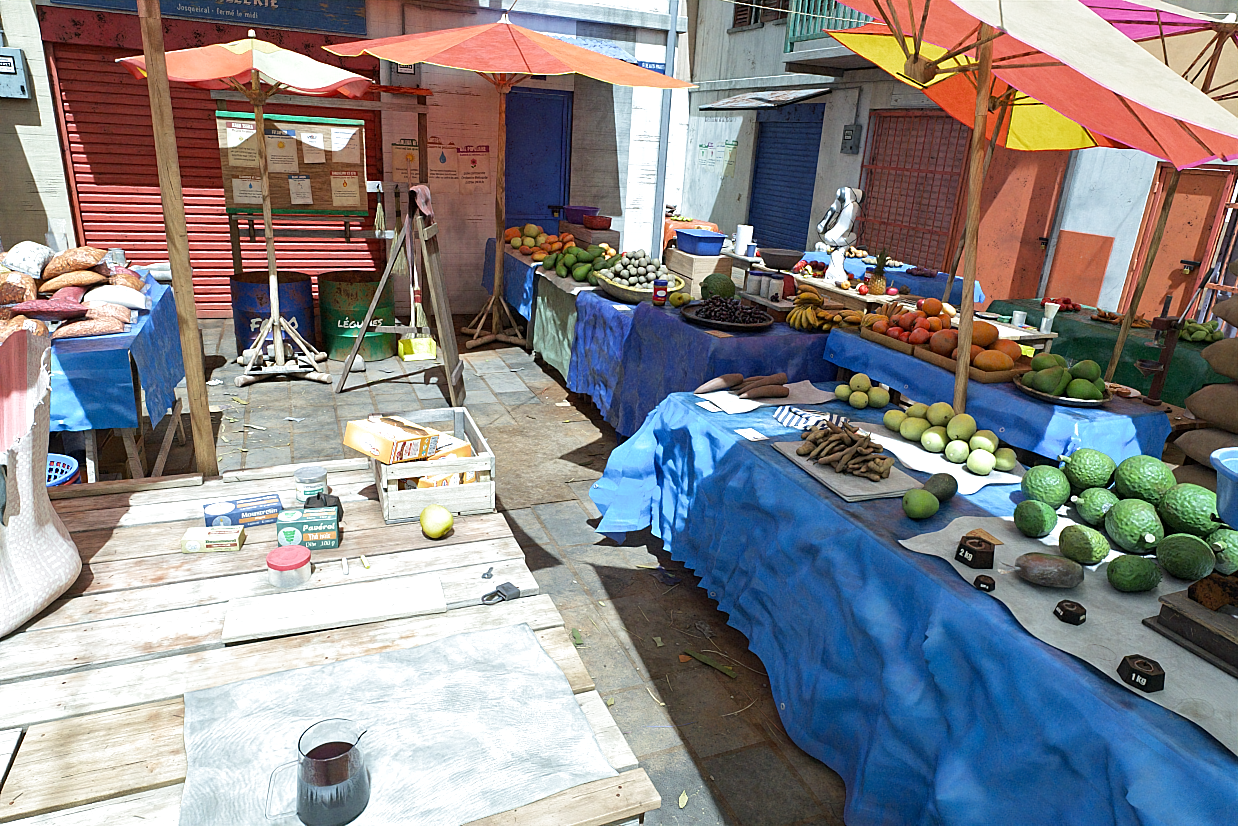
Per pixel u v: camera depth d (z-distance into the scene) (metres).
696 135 13.632
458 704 1.364
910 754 1.938
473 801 1.169
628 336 4.287
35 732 1.246
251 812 1.128
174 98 6.259
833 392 3.351
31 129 5.900
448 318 5.007
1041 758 1.609
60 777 1.166
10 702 1.305
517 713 1.352
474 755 1.256
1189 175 6.331
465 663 1.467
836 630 2.190
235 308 5.572
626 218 7.954
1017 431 2.760
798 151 11.139
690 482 3.033
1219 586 1.683
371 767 1.220
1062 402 2.727
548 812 1.160
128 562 1.728
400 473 1.929
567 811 1.164
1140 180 6.655
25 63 5.750
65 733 1.248
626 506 3.353
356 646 1.500
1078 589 1.905
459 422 2.327
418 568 1.777
